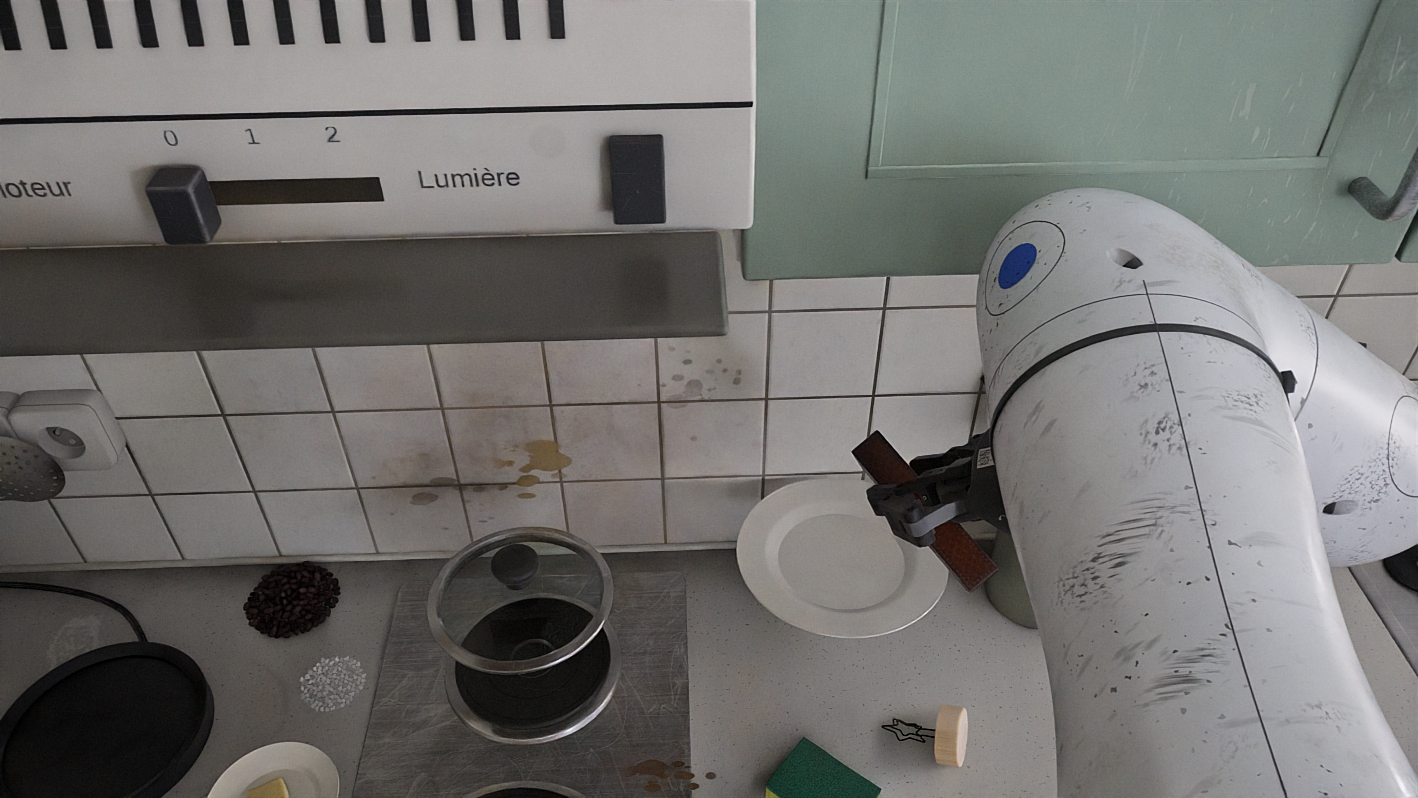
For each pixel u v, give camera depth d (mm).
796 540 1010
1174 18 438
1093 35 441
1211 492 323
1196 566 309
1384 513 444
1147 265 389
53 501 1043
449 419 992
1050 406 369
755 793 909
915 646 1022
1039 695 980
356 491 1050
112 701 963
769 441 1027
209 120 303
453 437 1008
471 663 880
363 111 303
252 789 889
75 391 949
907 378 981
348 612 1057
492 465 1033
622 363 957
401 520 1079
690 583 1082
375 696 979
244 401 969
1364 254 519
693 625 1042
